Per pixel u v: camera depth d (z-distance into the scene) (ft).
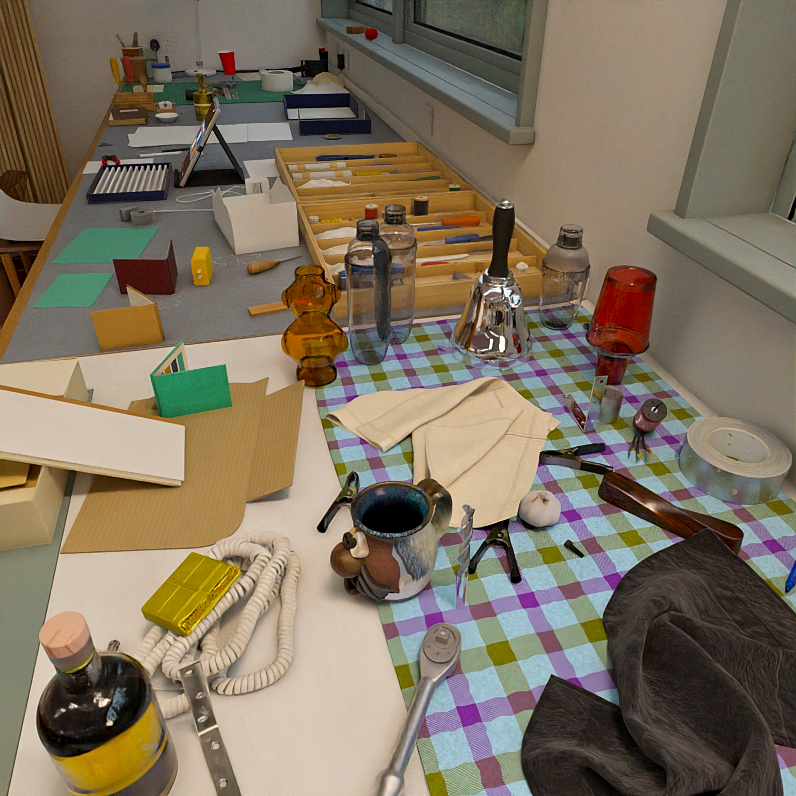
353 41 9.507
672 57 3.388
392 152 7.454
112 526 2.689
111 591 2.432
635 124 3.761
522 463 3.014
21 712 2.048
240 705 2.075
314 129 8.291
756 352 3.105
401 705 2.083
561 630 2.309
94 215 5.773
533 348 3.936
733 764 1.903
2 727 2.008
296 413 3.184
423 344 3.952
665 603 2.218
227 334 4.047
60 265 4.871
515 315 3.648
